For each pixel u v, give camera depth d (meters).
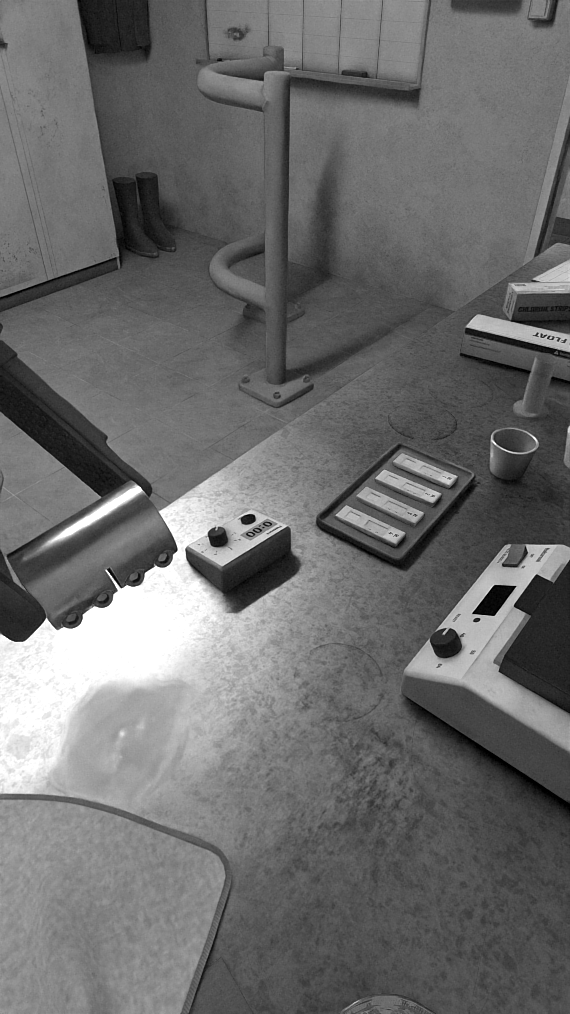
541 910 0.387
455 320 1.010
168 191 4.016
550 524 0.649
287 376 2.603
